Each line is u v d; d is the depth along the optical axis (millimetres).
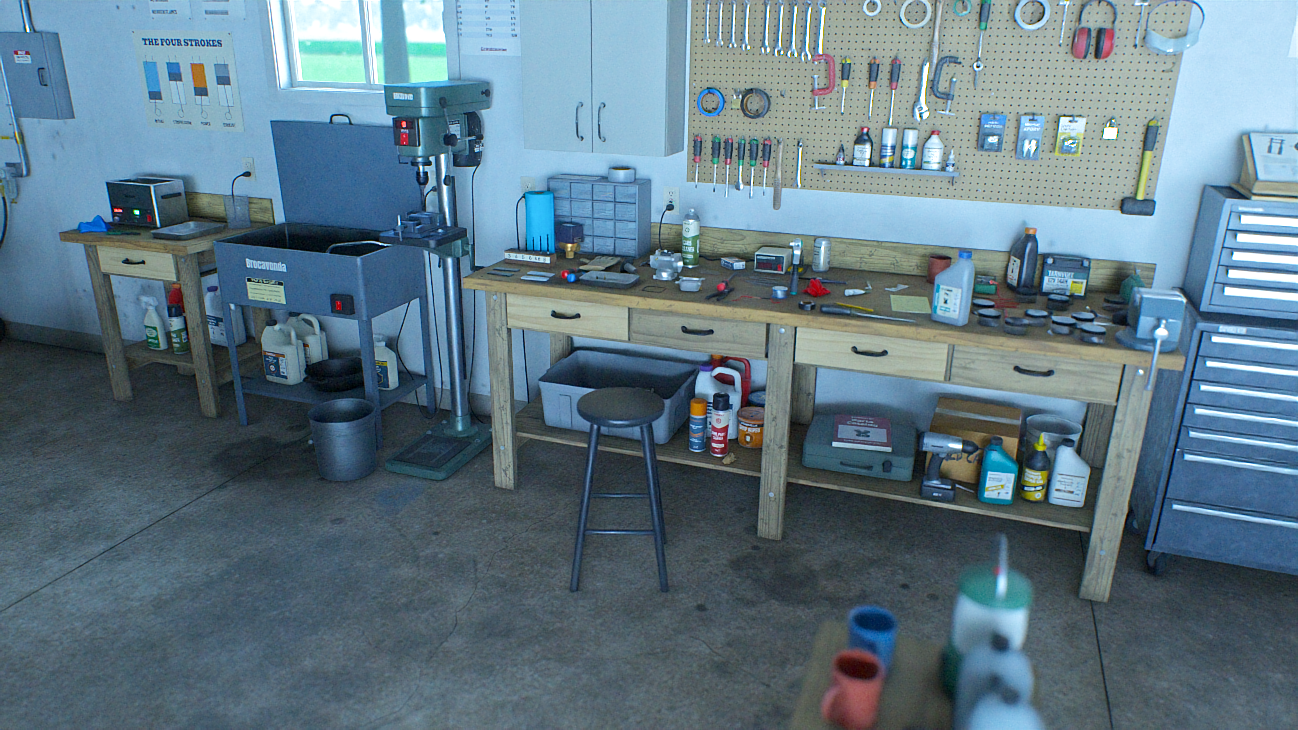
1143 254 3245
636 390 3109
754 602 3014
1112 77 3085
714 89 3511
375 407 3837
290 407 4512
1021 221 3346
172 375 4905
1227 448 2906
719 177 3655
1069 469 3102
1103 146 3160
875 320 2953
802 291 3238
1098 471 3406
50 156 4878
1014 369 2885
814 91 3367
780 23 3353
